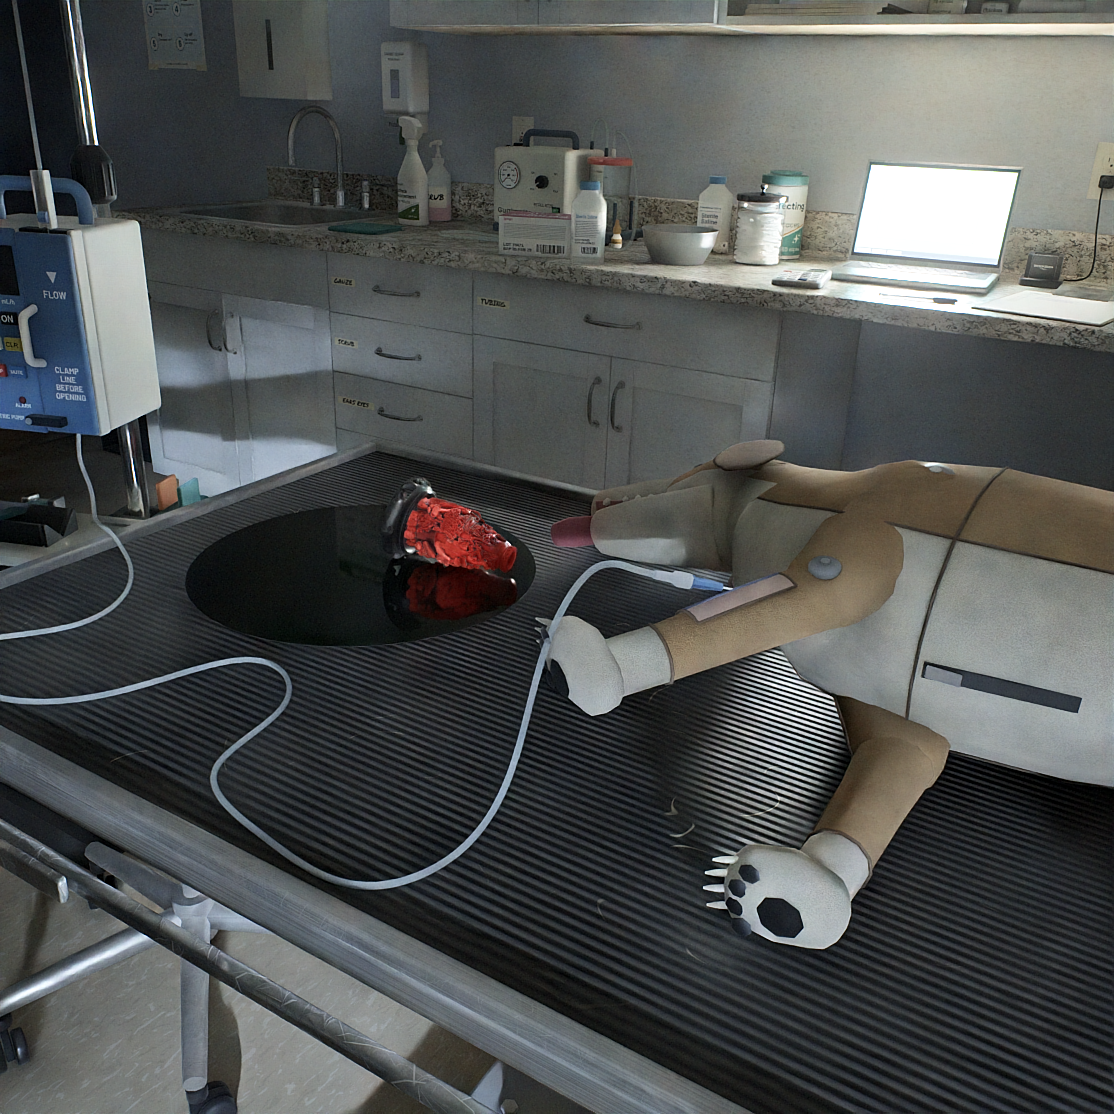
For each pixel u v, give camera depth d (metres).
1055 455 2.479
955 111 2.352
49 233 1.007
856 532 0.630
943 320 1.907
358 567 0.914
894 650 0.617
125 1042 1.483
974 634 0.591
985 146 2.344
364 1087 1.429
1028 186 2.325
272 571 0.901
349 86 3.190
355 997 1.571
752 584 0.603
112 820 0.599
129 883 1.623
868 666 0.633
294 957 1.639
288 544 0.956
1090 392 2.395
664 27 2.363
